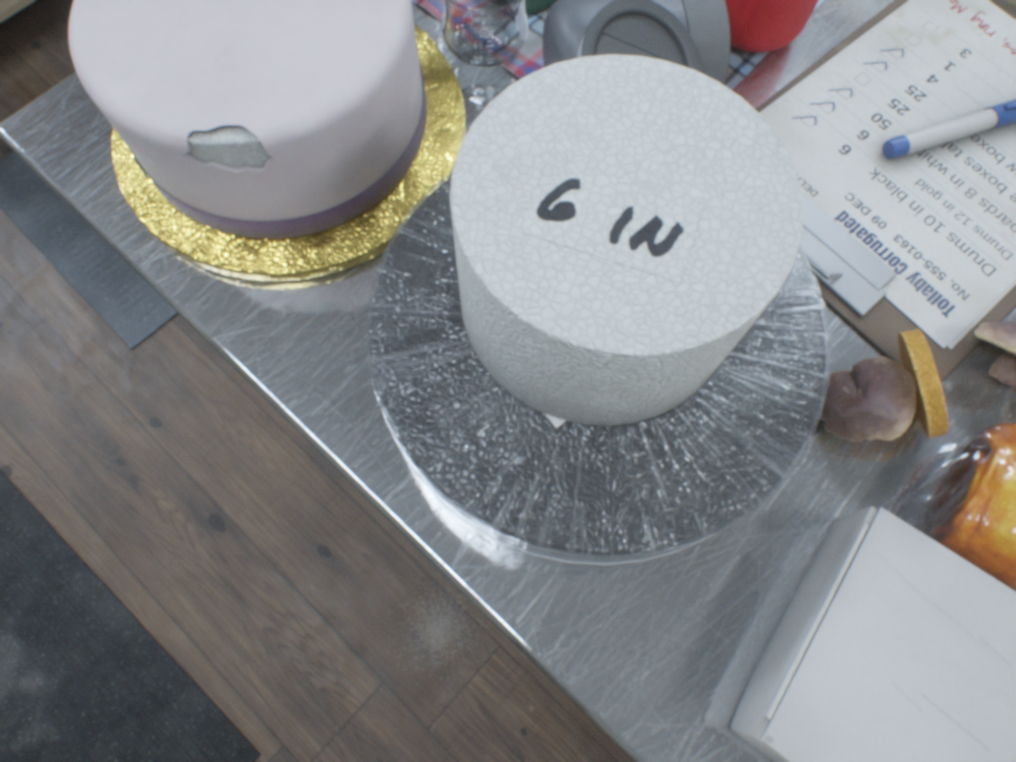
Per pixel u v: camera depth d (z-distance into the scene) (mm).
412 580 1282
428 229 411
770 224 300
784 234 298
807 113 535
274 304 477
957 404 461
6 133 521
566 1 467
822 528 431
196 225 483
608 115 318
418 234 410
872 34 563
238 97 397
